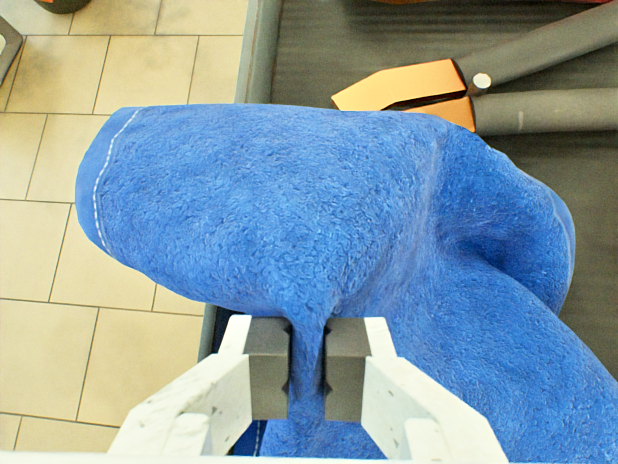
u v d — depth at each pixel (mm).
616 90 186
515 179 147
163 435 62
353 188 108
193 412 70
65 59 1268
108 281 1072
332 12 230
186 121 135
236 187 109
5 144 1213
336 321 94
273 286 91
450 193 154
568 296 180
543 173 195
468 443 61
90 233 124
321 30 228
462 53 215
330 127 124
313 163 112
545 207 149
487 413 133
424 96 191
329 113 133
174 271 105
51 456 51
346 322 93
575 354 143
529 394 136
